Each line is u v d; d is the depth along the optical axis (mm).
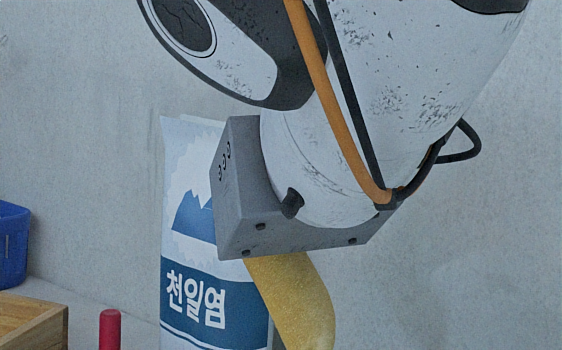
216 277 684
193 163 709
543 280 603
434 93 313
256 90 341
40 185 957
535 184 600
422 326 667
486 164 621
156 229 847
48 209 952
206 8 316
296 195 412
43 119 943
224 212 482
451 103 321
